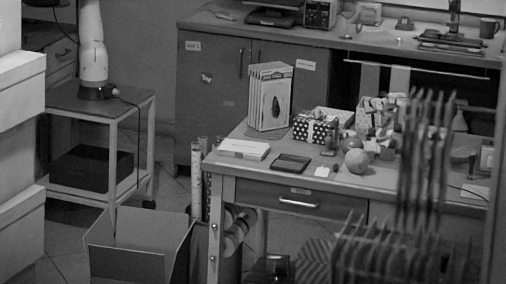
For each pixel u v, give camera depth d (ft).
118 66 21.275
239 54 17.990
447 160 6.102
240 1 19.950
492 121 18.839
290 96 13.561
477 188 11.577
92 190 16.565
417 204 5.970
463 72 18.830
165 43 20.836
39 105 12.602
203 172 14.578
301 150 12.530
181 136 18.807
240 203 12.143
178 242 14.130
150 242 14.211
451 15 17.551
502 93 5.738
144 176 17.323
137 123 21.364
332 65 17.893
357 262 6.129
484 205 11.164
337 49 18.136
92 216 17.386
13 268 12.574
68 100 16.543
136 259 13.052
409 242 16.948
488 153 11.986
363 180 11.715
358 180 11.709
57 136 18.275
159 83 21.056
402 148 5.951
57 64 17.979
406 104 5.918
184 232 14.101
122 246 14.304
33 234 12.874
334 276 6.231
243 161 12.113
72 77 18.576
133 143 20.688
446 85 18.976
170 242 14.153
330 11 17.953
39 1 17.846
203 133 18.655
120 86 17.342
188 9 20.530
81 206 17.746
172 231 14.134
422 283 6.240
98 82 16.560
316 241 13.995
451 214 11.343
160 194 18.365
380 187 11.543
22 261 12.732
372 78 17.587
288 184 11.757
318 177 11.746
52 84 17.859
